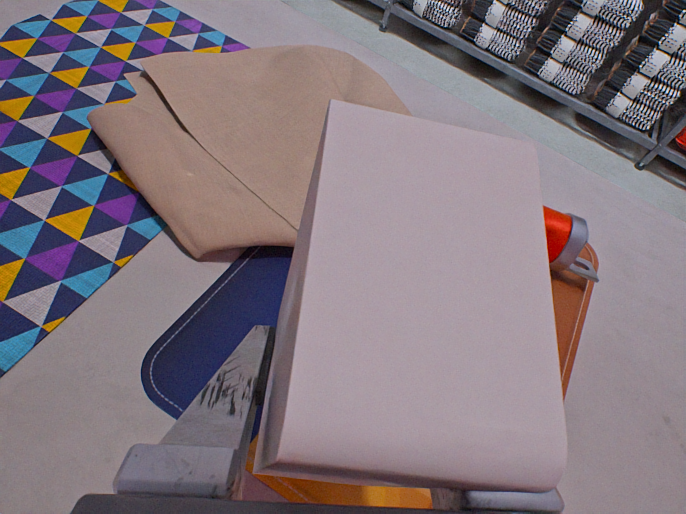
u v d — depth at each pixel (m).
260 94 0.361
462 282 0.081
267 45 0.418
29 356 0.223
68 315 0.237
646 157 1.852
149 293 0.256
